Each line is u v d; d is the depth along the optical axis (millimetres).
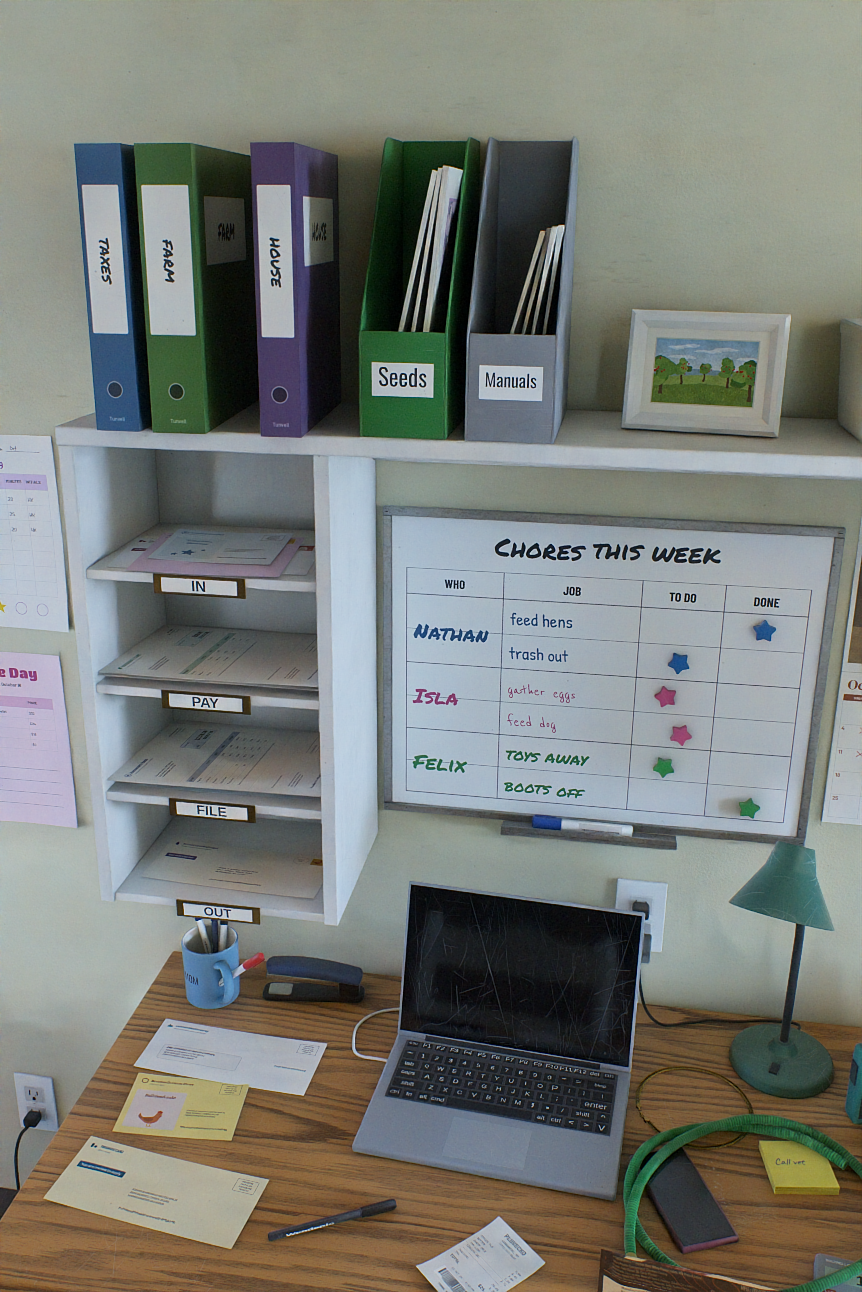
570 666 1587
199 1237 1330
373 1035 1668
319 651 1378
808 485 1464
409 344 1244
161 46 1426
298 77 1411
